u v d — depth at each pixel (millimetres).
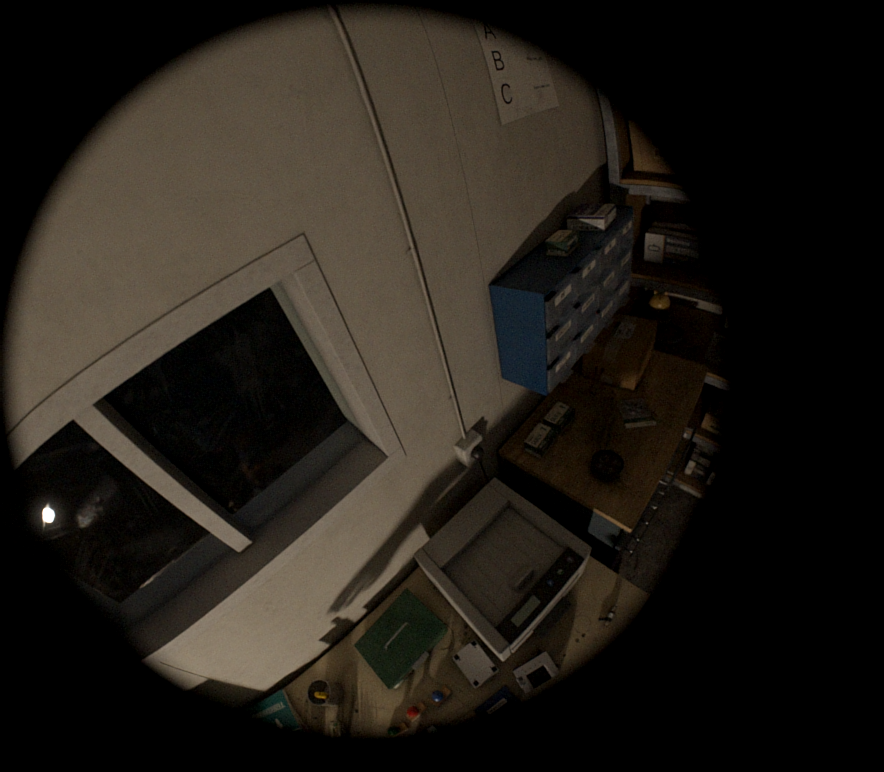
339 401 875
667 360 1112
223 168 414
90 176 328
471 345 859
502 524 931
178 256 420
